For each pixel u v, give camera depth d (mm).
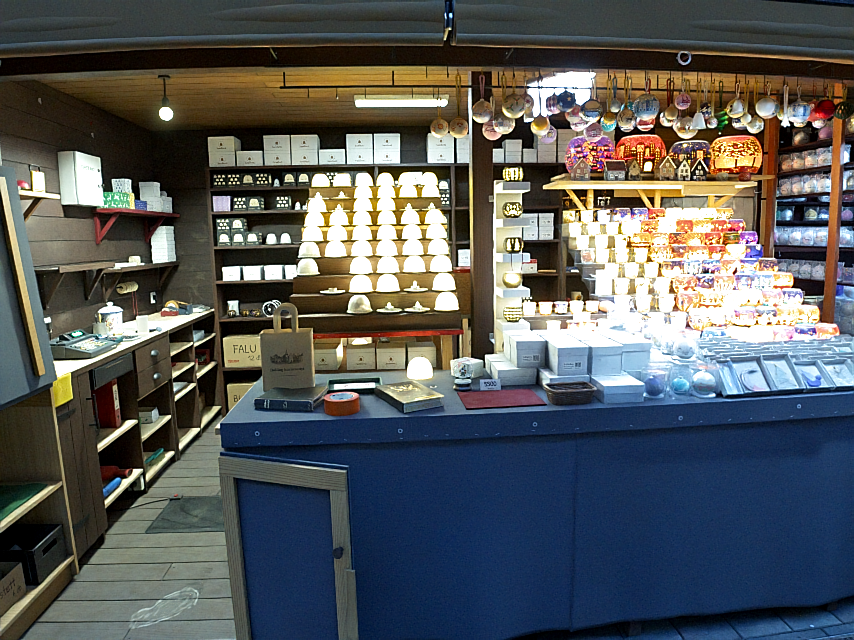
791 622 1969
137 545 2607
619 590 1900
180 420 4078
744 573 1927
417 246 2783
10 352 1950
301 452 1739
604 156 3185
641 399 1828
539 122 2059
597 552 1865
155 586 2286
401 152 4497
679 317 2561
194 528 2759
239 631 1748
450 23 1334
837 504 1907
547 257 4706
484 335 2728
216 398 4633
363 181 3282
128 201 3538
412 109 3877
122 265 3628
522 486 1814
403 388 1926
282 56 2120
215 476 3409
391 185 3309
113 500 2770
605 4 1316
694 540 1887
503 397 1899
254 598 1730
